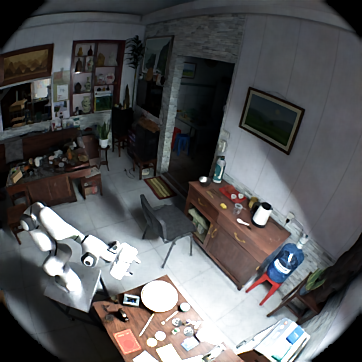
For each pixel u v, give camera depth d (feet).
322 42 3.615
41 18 5.872
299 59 4.447
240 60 6.188
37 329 3.490
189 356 2.700
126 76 12.146
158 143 11.181
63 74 9.428
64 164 8.297
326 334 2.458
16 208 6.151
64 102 10.478
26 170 7.370
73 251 6.783
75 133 11.425
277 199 6.314
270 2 3.691
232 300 6.231
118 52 11.265
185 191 11.575
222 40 6.504
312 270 5.322
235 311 5.822
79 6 6.573
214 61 15.469
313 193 5.153
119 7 7.903
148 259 7.367
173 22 8.468
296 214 5.760
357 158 3.786
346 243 4.256
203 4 5.639
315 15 3.076
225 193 7.419
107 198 9.920
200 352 2.800
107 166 11.880
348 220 4.202
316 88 4.338
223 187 7.665
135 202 10.083
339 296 3.699
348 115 3.754
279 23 4.441
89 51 9.721
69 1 5.390
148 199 10.464
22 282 4.710
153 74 10.919
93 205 9.272
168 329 3.214
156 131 10.605
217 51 6.879
